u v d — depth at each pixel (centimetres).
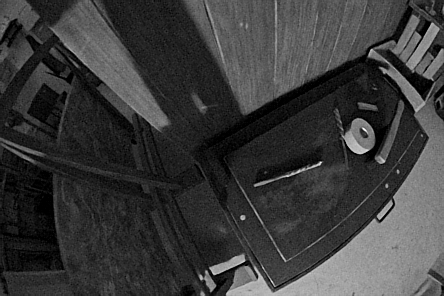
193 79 30.9
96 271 26.0
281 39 31.4
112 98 154.2
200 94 35.5
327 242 33.6
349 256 65.1
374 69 51.8
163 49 22.1
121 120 90.4
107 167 42.3
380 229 64.9
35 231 81.0
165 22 18.3
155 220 94.7
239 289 71.4
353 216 34.2
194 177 81.9
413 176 67.7
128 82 23.4
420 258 44.7
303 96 49.7
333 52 44.0
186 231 69.5
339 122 40.4
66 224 25.3
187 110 37.6
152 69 24.1
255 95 46.1
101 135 63.3
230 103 43.7
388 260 55.4
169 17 17.9
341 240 32.8
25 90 97.6
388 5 26.6
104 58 17.3
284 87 49.7
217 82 34.9
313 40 35.4
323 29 32.7
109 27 14.1
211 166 47.0
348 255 65.5
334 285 60.7
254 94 45.5
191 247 66.3
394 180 33.8
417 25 27.8
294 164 40.4
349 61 54.2
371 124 39.1
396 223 62.4
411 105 40.8
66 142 37.1
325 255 32.5
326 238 34.1
